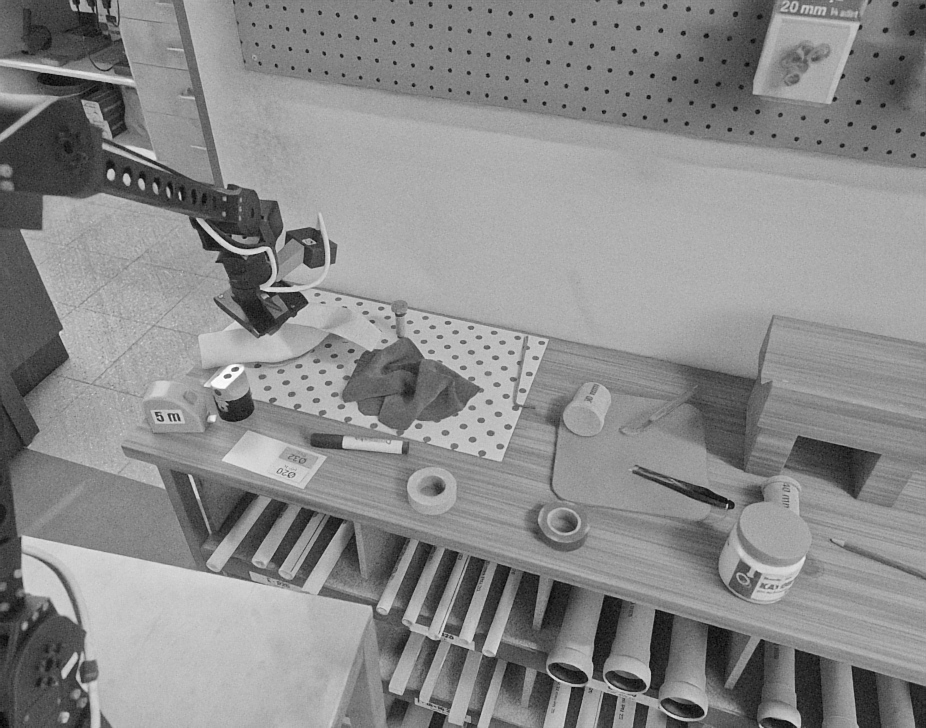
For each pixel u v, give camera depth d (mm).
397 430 1015
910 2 743
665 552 875
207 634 743
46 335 2365
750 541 782
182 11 1029
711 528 903
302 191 1161
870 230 923
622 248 1048
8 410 2083
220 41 1039
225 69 1065
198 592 779
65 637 582
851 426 867
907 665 774
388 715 1509
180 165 3384
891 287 961
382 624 1305
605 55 867
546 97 921
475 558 1191
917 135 818
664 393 1087
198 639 739
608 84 887
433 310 1233
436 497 907
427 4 894
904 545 890
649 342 1137
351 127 1061
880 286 965
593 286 1104
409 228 1142
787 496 890
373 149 1073
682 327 1100
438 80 951
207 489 1157
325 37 962
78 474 2104
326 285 1273
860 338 940
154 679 707
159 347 2539
